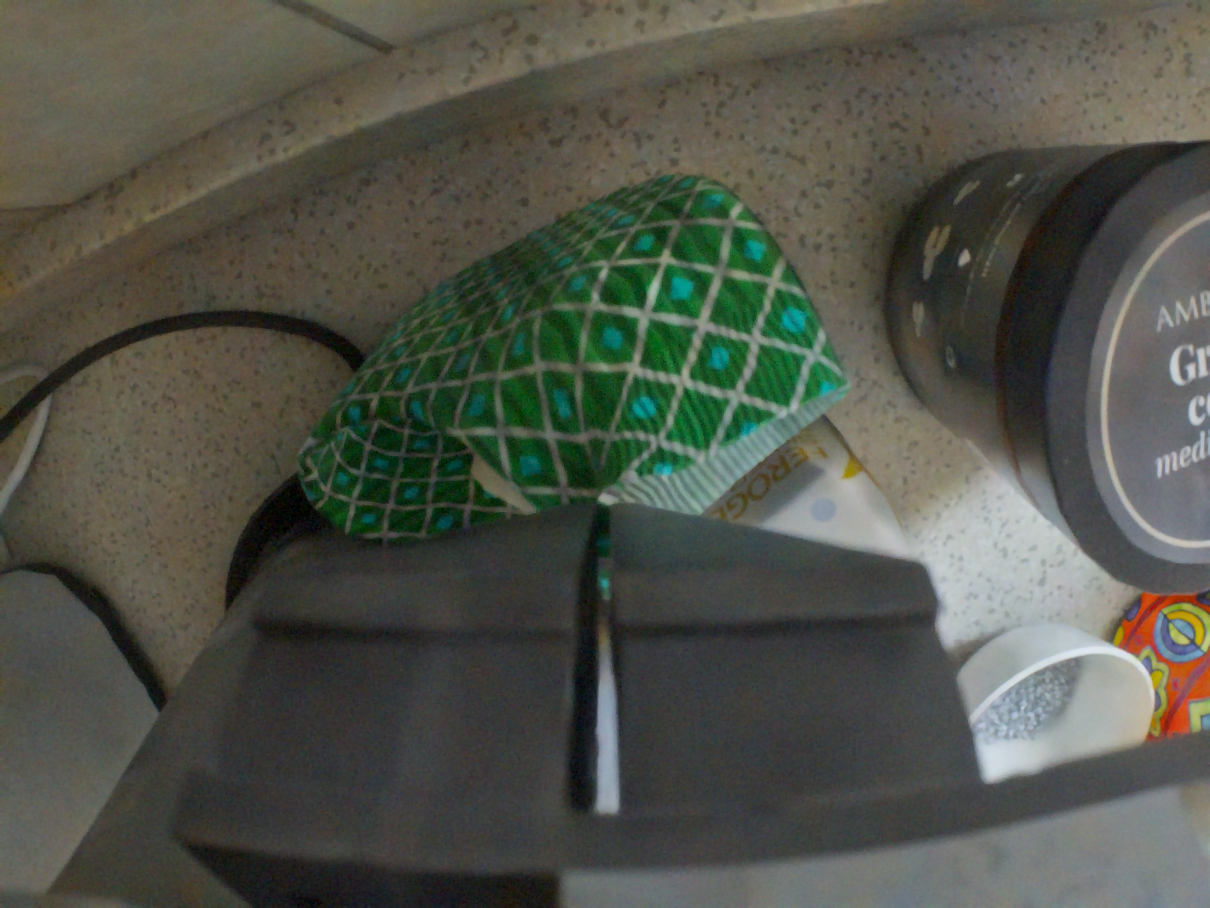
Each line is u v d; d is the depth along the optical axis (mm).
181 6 92
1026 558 276
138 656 307
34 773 227
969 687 252
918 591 56
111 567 300
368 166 241
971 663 264
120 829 120
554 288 157
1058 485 141
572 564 63
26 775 223
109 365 268
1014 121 223
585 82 199
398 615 55
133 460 281
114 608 308
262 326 255
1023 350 144
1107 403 134
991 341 159
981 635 289
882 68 222
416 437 240
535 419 151
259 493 283
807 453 169
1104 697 262
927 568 57
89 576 303
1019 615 285
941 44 217
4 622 251
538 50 164
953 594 283
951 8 171
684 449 134
